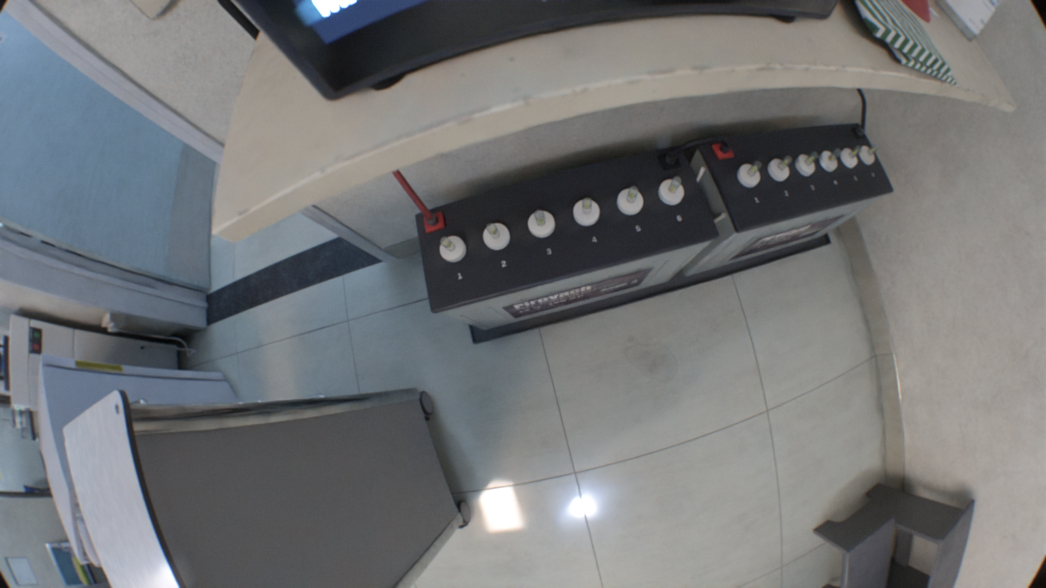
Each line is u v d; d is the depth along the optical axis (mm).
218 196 169
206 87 327
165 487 209
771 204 550
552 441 962
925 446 554
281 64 186
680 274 903
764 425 873
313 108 167
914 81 123
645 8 129
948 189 420
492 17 124
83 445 202
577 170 613
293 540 348
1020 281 208
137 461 182
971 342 398
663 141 808
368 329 1105
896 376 724
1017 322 222
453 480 976
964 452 369
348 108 162
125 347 912
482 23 126
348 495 508
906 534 500
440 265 614
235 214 162
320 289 1162
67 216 513
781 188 552
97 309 693
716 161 580
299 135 165
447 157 705
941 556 247
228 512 275
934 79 115
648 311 995
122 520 170
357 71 132
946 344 500
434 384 1041
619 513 891
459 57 158
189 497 234
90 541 175
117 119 735
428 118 152
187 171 1212
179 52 249
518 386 1006
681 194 560
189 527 213
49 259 440
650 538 858
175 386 860
